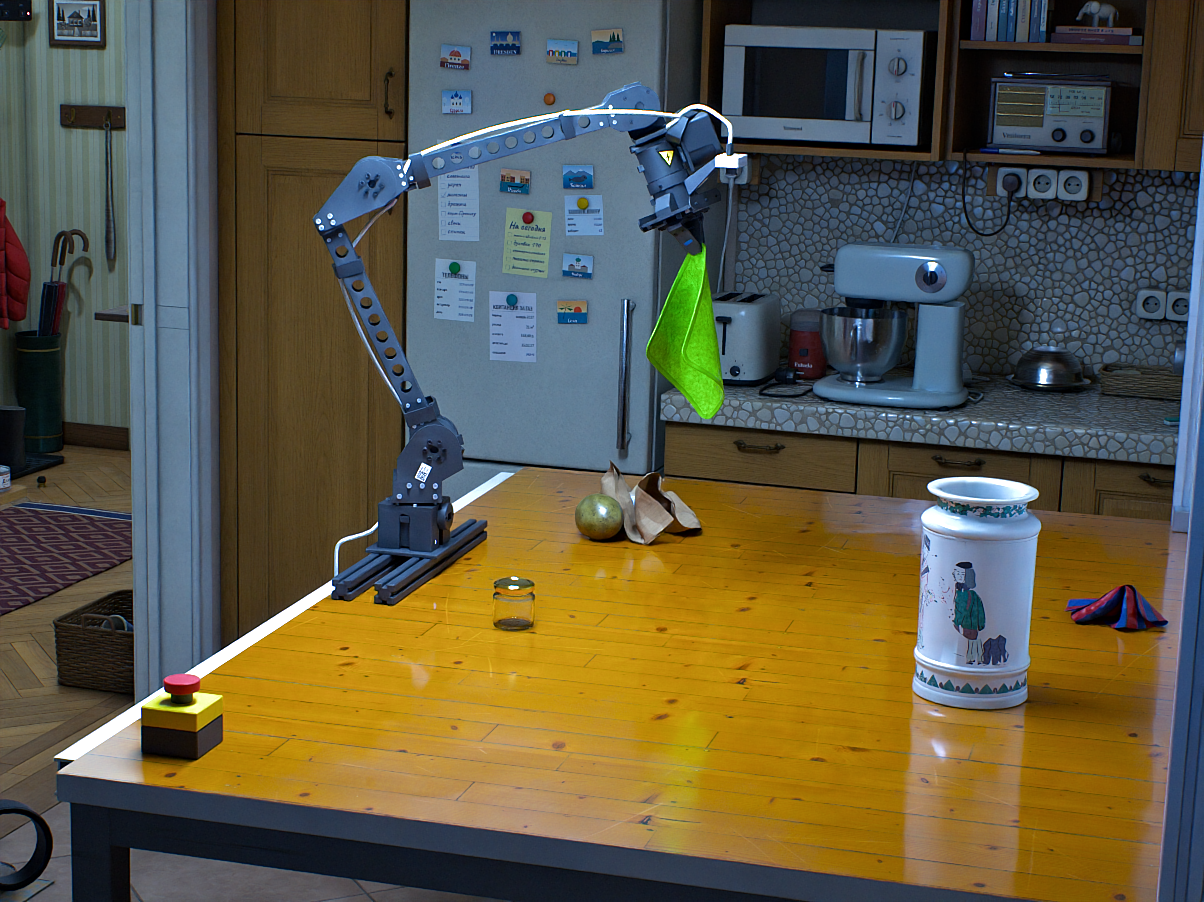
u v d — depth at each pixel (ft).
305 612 9.559
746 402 15.643
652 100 9.930
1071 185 15.800
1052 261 16.797
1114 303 16.705
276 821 7.287
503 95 15.753
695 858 6.906
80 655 17.875
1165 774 7.793
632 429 15.909
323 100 16.422
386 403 16.684
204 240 16.605
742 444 15.723
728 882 6.891
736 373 16.079
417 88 15.955
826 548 11.000
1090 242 16.678
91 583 21.200
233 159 16.718
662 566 10.543
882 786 7.586
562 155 15.694
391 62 16.158
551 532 11.170
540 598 9.900
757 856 6.918
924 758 7.889
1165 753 8.021
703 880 6.913
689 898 6.973
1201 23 15.083
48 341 26.978
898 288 15.469
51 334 27.135
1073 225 16.692
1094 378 16.858
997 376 17.019
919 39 15.578
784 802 7.403
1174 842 6.483
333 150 16.439
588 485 12.314
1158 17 15.154
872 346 15.514
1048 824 7.270
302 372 16.870
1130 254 16.600
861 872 6.812
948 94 15.775
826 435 15.619
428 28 15.842
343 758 7.711
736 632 9.443
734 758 7.830
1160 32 15.168
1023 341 16.980
